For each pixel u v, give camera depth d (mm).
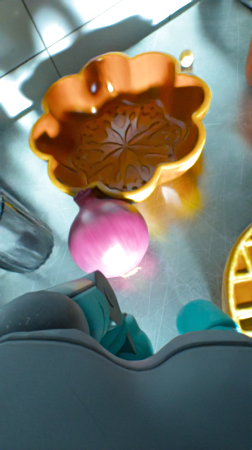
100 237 221
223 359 53
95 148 340
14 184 352
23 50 349
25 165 361
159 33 407
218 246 274
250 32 373
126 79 339
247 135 314
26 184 349
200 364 52
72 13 349
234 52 365
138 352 110
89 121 361
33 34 342
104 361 54
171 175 271
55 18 342
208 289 261
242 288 220
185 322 144
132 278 278
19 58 353
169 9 421
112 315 99
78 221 235
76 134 353
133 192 249
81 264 235
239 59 359
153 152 322
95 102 350
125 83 344
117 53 322
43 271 300
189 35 393
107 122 354
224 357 53
